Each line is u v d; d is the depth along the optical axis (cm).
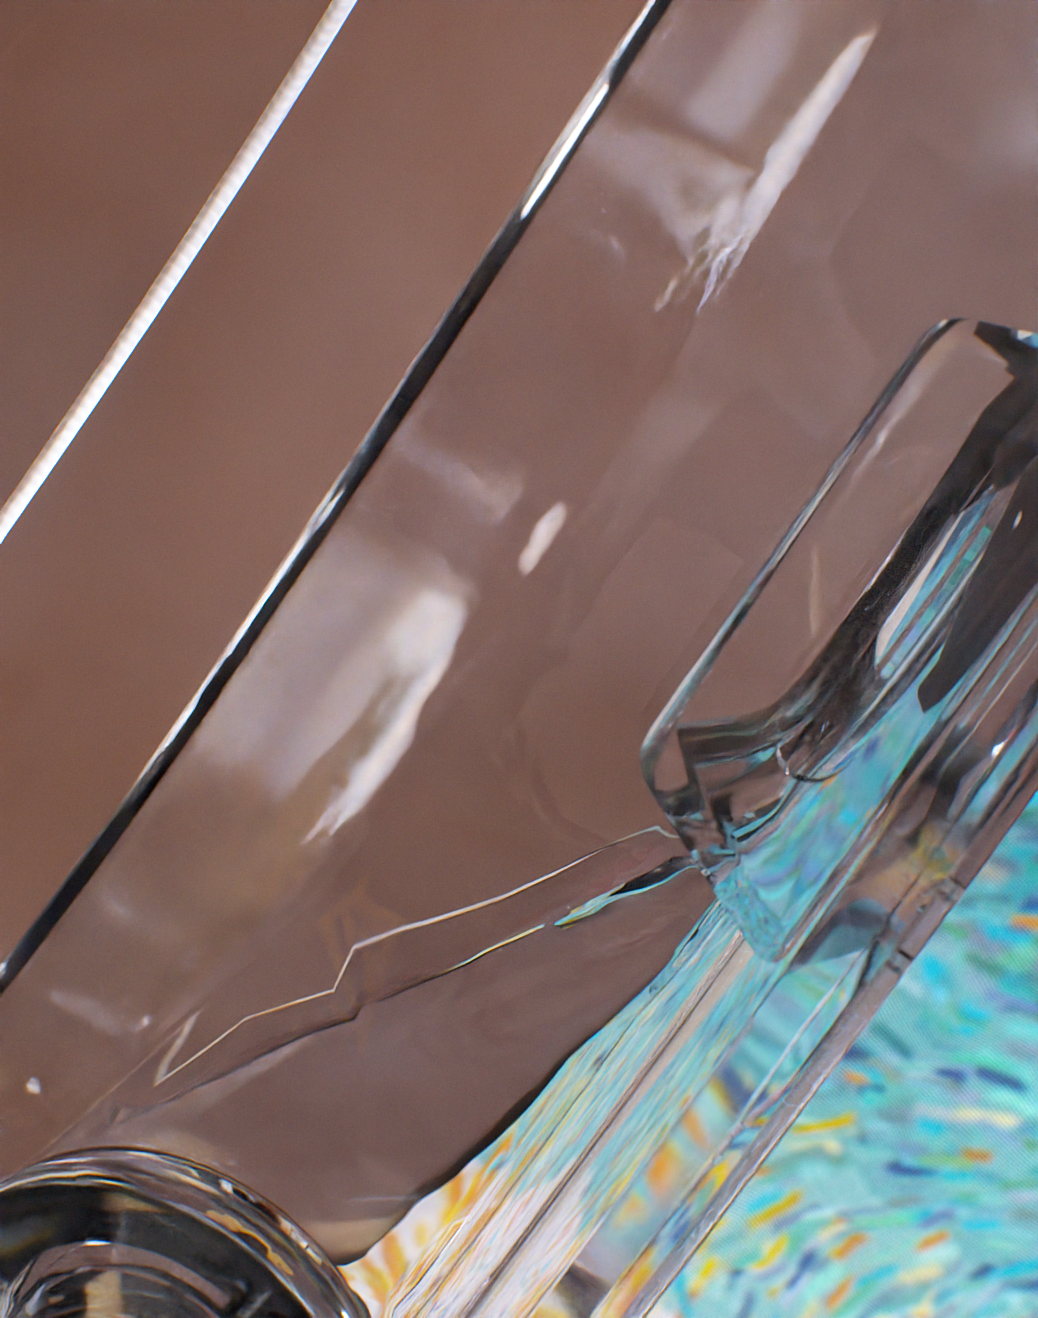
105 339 20.3
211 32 19.5
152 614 21.0
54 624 21.0
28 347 20.3
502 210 20.0
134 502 20.7
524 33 19.6
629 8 19.5
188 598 21.0
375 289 20.2
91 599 21.0
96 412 20.5
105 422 20.5
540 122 19.8
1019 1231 22.8
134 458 20.6
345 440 20.6
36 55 19.6
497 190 20.0
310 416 20.5
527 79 19.7
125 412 20.5
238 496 20.7
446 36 19.6
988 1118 22.4
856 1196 22.7
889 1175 22.6
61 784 21.5
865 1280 23.0
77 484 20.7
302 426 20.5
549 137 19.8
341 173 19.9
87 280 20.1
